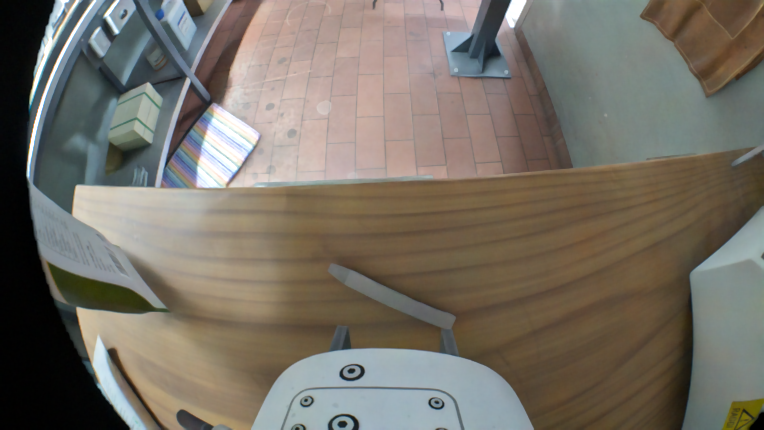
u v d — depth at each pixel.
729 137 0.422
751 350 0.055
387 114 1.181
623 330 0.131
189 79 0.845
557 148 1.244
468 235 0.146
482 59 1.327
